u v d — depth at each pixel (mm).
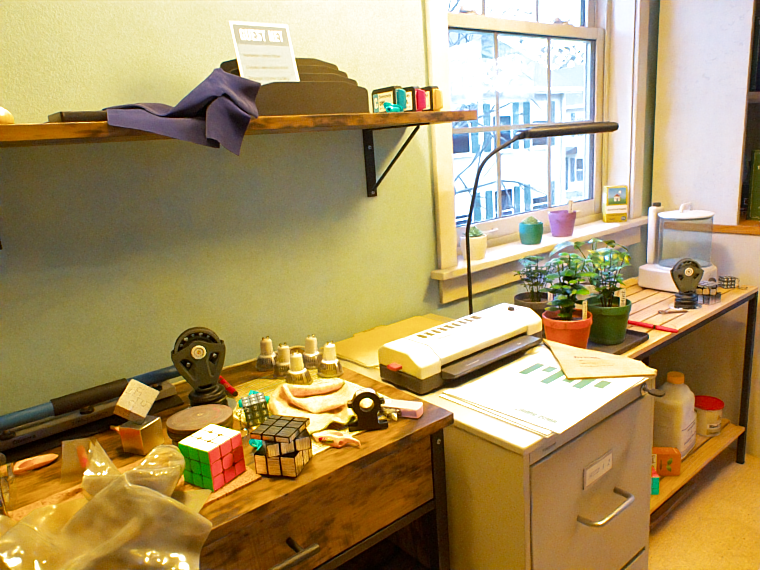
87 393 865
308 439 749
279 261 1212
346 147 1278
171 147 1041
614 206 2021
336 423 880
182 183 1063
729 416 2077
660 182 2095
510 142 1411
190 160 1066
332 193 1272
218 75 875
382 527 861
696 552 1605
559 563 920
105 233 992
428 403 930
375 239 1366
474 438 890
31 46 890
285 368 1069
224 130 850
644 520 1098
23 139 718
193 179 1074
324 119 984
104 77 958
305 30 1176
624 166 2055
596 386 977
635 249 2148
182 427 782
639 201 2086
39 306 945
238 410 950
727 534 1666
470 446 901
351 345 1279
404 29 1334
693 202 2022
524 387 993
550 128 1421
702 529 1693
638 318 1638
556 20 1839
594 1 1991
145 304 1051
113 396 887
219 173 1104
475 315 1188
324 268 1286
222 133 846
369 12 1268
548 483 867
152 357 1072
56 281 955
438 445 912
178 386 1076
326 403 913
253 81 911
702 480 1922
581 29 1907
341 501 803
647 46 1974
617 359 1080
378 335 1332
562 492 896
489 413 920
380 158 1342
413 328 1364
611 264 1436
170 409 979
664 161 2069
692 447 1843
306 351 1109
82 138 767
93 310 997
